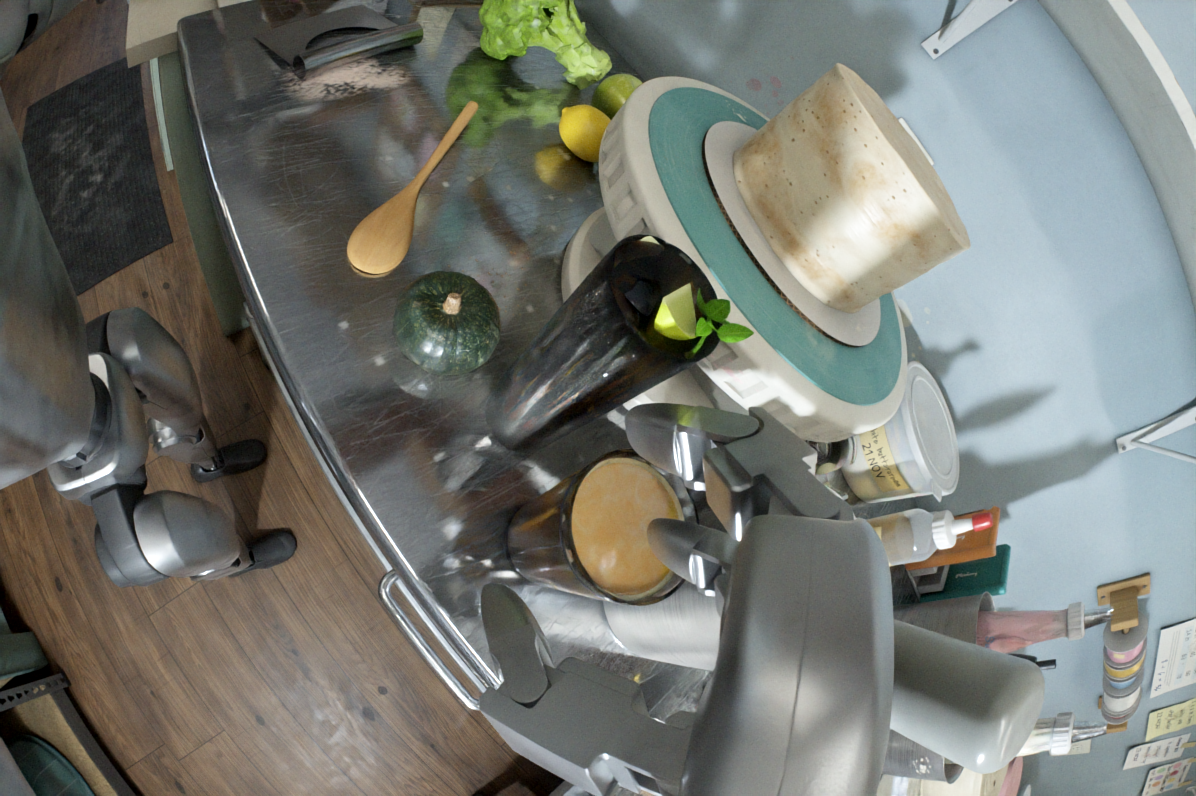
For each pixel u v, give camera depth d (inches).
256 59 11.52
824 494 4.23
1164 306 10.58
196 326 36.59
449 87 15.88
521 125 17.16
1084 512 17.15
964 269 18.27
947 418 20.48
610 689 4.00
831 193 9.14
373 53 13.92
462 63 16.74
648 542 8.21
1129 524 14.82
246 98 11.05
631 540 8.90
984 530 18.95
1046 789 22.32
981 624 15.03
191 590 29.91
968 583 19.80
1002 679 3.75
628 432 7.07
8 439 4.29
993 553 17.22
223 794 23.73
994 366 19.06
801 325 10.62
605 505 8.86
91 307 29.35
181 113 15.73
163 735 22.82
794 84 19.51
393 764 34.01
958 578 20.72
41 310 5.49
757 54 19.78
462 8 18.22
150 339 15.15
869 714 2.42
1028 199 14.33
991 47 11.84
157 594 27.75
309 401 10.26
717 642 8.88
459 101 15.90
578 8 24.56
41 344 5.54
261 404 38.82
